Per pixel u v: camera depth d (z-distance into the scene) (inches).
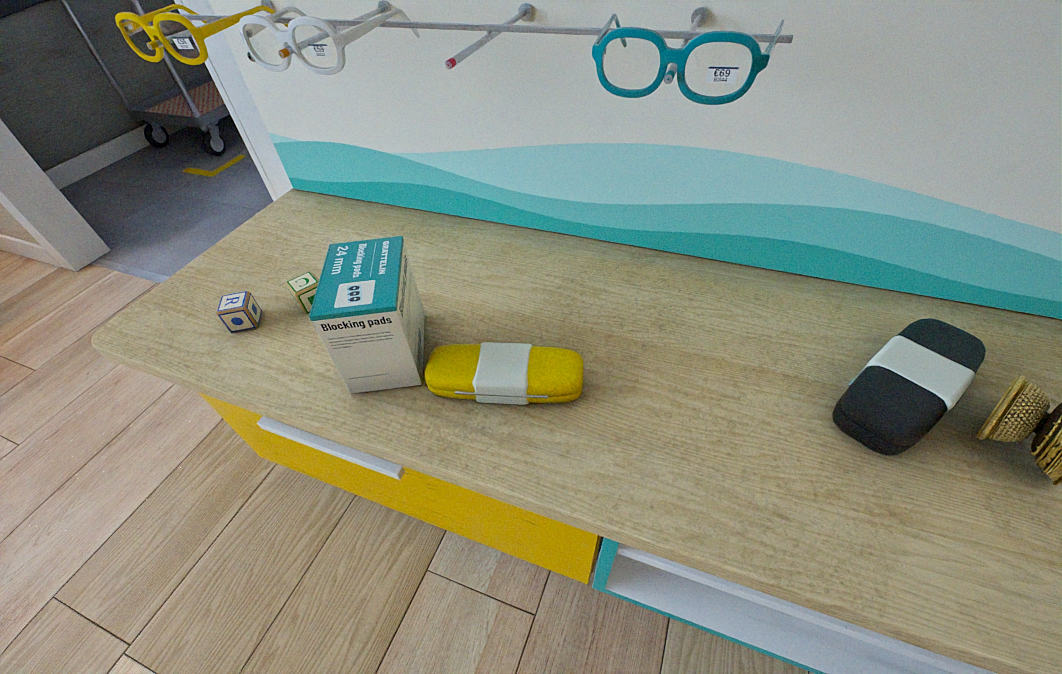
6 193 49.66
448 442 16.81
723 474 15.38
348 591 30.50
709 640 27.54
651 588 25.42
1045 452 13.63
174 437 39.64
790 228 20.43
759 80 16.98
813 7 15.04
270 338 21.02
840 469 15.26
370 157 26.18
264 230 27.35
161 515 34.84
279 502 35.06
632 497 15.02
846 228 19.57
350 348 16.62
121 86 77.91
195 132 86.65
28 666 28.36
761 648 23.26
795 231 20.45
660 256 23.53
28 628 29.88
